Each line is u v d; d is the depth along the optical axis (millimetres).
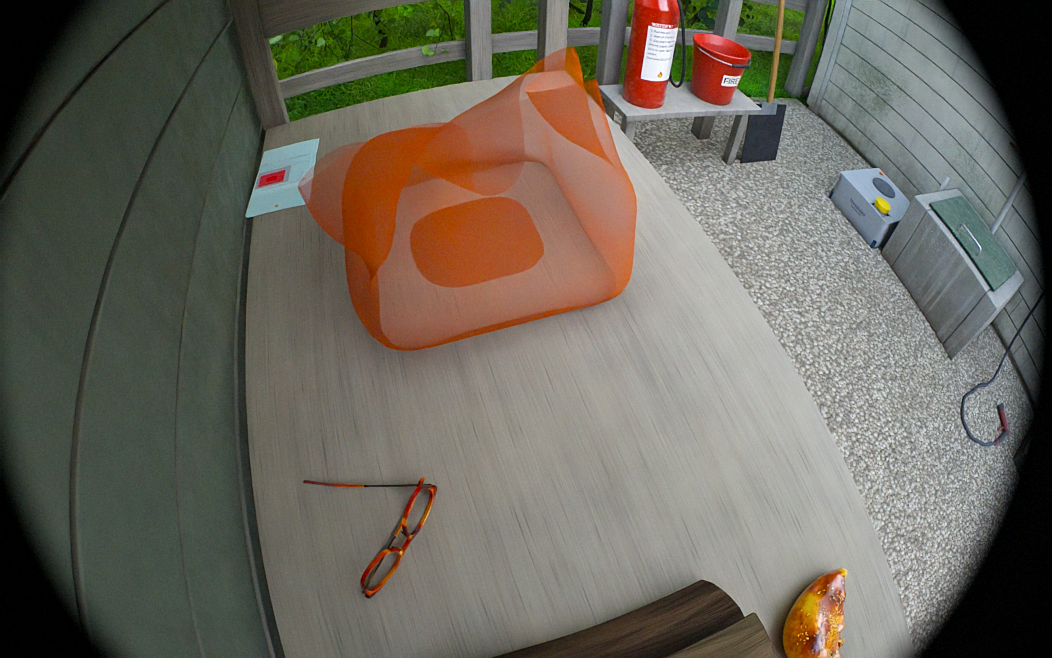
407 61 1863
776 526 429
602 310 599
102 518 204
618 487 468
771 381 536
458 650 368
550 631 380
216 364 497
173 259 425
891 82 1691
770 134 1891
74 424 214
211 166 577
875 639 320
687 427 505
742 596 387
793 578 390
